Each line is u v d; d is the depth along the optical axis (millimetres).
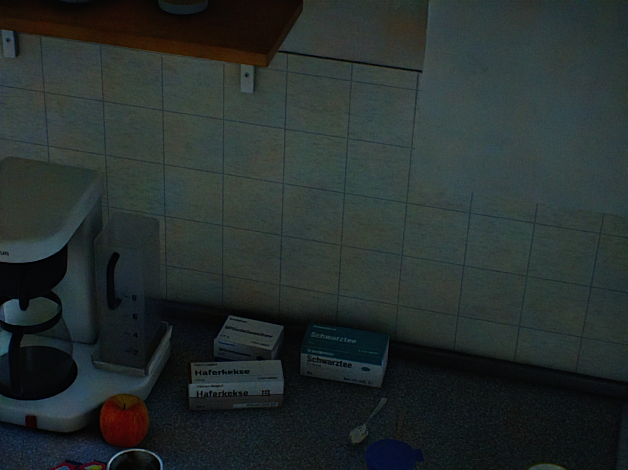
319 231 2409
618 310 2345
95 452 2274
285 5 2172
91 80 2363
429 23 1807
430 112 1872
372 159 2310
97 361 2372
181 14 2134
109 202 2485
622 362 2397
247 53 2044
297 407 2378
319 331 2446
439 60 1830
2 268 2174
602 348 2392
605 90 1796
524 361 2445
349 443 2308
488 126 1862
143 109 2368
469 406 2393
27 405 2298
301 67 2254
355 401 2395
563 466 2138
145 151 2411
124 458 2142
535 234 2308
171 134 2380
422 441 2318
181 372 2444
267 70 2272
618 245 2281
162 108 2357
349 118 2280
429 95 1859
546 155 1863
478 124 1864
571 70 1793
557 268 2332
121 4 2158
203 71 2301
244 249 2467
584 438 2335
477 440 2323
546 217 2287
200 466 2254
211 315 2542
